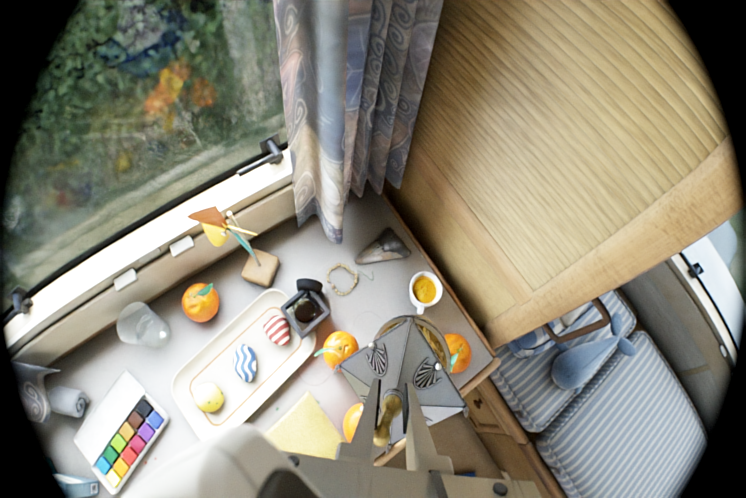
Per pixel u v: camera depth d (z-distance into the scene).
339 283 0.687
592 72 0.294
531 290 0.527
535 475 0.992
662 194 0.287
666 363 1.024
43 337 0.486
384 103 0.514
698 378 1.023
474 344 0.660
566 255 0.432
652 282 1.077
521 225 0.484
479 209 0.556
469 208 0.575
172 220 0.570
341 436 0.576
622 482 0.864
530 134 0.396
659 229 0.295
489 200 0.523
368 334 0.652
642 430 0.925
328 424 0.576
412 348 0.248
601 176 0.337
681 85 0.229
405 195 0.770
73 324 0.518
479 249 0.595
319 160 0.520
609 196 0.340
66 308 0.494
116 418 0.554
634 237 0.324
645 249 0.318
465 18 0.397
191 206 0.583
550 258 0.464
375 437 0.206
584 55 0.295
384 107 0.520
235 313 0.648
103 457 0.518
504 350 0.992
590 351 0.932
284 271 0.688
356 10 0.340
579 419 0.937
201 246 0.593
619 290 1.206
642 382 0.978
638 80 0.260
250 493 0.051
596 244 0.383
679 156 0.258
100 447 0.531
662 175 0.280
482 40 0.389
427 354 0.249
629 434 0.919
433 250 0.774
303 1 0.335
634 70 0.261
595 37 0.276
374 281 0.694
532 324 0.555
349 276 0.694
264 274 0.653
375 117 0.564
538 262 0.488
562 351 0.977
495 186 0.495
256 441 0.059
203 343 0.621
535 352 0.946
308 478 0.125
